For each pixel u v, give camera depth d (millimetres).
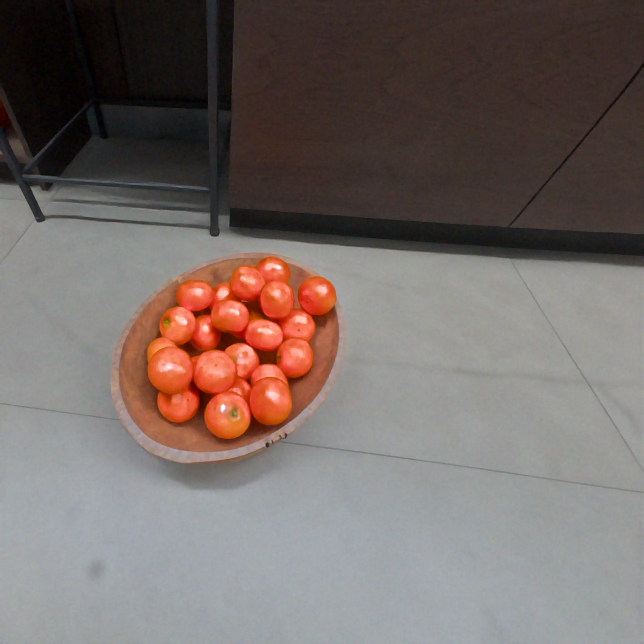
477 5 472
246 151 664
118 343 492
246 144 653
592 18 467
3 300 724
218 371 456
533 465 507
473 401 571
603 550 443
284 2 493
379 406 567
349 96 569
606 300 709
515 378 598
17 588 421
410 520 463
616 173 611
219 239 847
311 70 549
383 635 392
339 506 474
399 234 827
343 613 404
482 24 485
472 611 406
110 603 411
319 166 667
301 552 441
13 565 435
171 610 406
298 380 549
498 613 405
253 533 454
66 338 660
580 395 577
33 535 455
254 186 719
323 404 570
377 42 513
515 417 553
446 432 538
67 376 607
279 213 828
